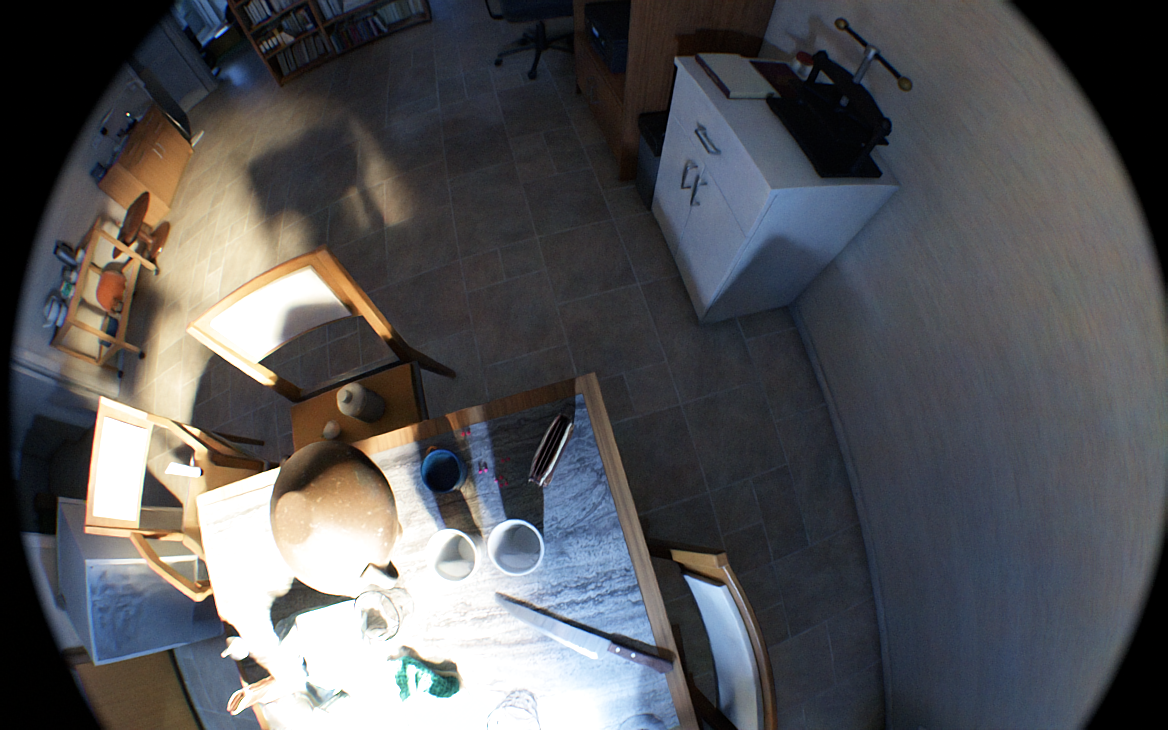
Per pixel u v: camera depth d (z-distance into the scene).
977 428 0.747
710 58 0.808
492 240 1.600
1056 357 0.460
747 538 1.372
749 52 1.013
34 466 1.119
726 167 0.893
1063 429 0.464
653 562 1.358
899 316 0.959
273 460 1.416
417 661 0.582
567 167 1.681
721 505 1.396
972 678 0.721
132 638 0.653
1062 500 0.470
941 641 0.905
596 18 1.174
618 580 0.630
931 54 0.443
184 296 1.597
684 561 0.636
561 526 0.648
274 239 1.641
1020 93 0.288
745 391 1.476
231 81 2.175
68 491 1.313
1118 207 0.186
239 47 2.429
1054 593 0.463
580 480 0.662
